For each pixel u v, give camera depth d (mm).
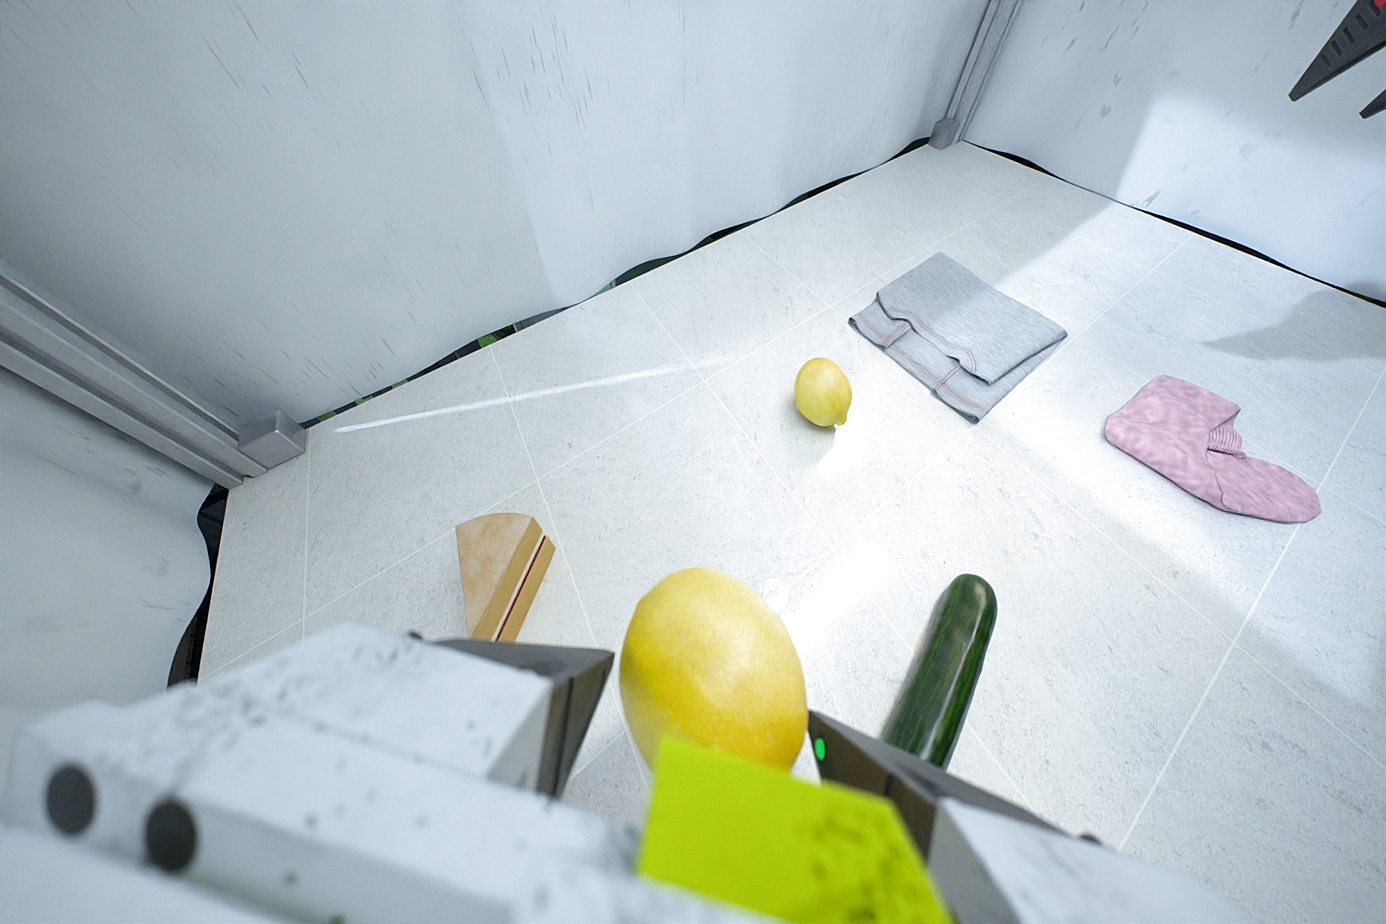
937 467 386
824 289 551
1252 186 542
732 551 348
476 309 498
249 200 326
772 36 494
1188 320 486
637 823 252
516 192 437
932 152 781
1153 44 561
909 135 783
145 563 311
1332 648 289
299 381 426
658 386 462
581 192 475
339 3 295
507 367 490
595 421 436
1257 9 484
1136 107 595
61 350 285
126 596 297
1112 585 319
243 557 364
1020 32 676
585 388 465
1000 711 276
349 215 369
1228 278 528
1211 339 467
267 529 379
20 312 265
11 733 216
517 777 55
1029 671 289
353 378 453
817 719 112
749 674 97
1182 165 581
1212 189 571
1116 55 598
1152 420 386
